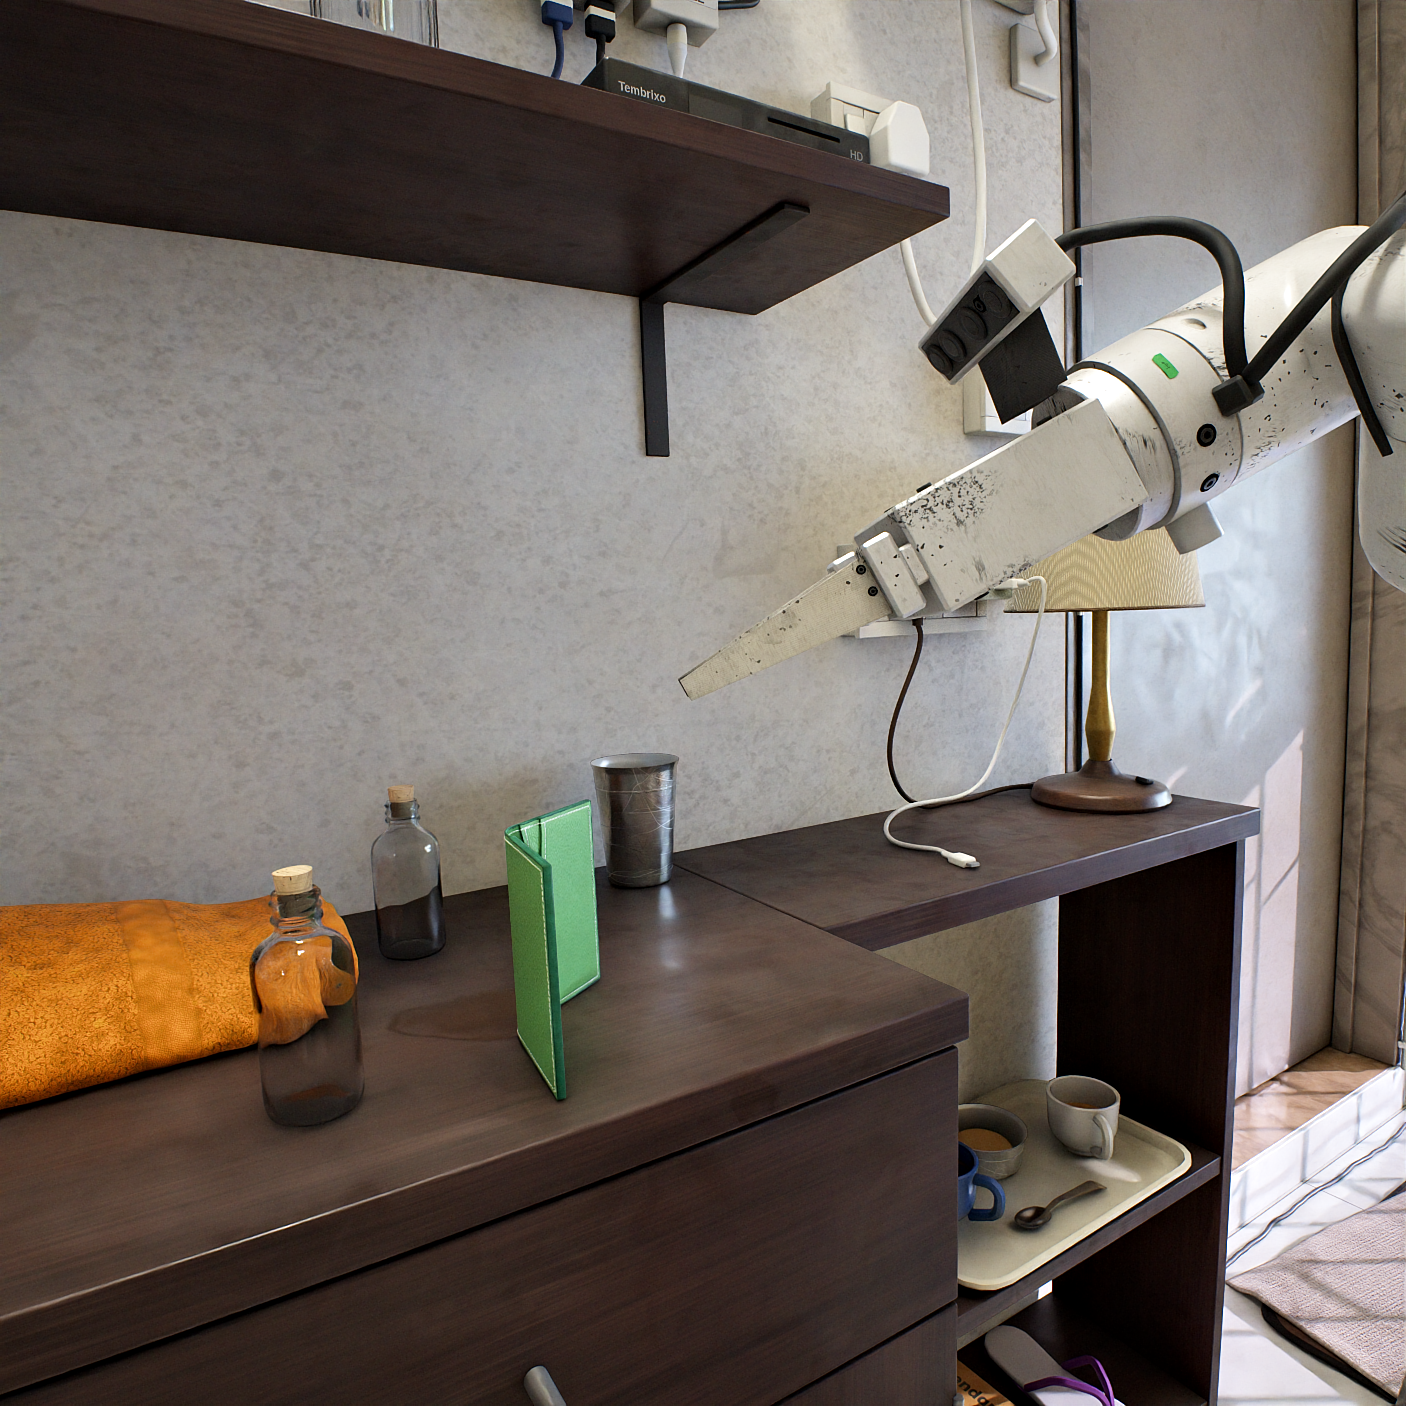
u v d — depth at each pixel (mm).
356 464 614
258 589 589
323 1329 311
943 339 385
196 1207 312
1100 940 965
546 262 630
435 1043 432
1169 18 1183
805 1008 455
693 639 760
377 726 634
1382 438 321
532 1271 351
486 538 664
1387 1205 1299
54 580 532
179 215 526
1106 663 863
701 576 759
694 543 753
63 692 538
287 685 602
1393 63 1405
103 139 437
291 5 571
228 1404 296
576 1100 377
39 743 534
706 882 673
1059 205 950
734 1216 400
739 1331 406
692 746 767
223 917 491
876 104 778
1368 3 1414
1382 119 1428
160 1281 282
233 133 441
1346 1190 1365
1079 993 994
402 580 636
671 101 502
